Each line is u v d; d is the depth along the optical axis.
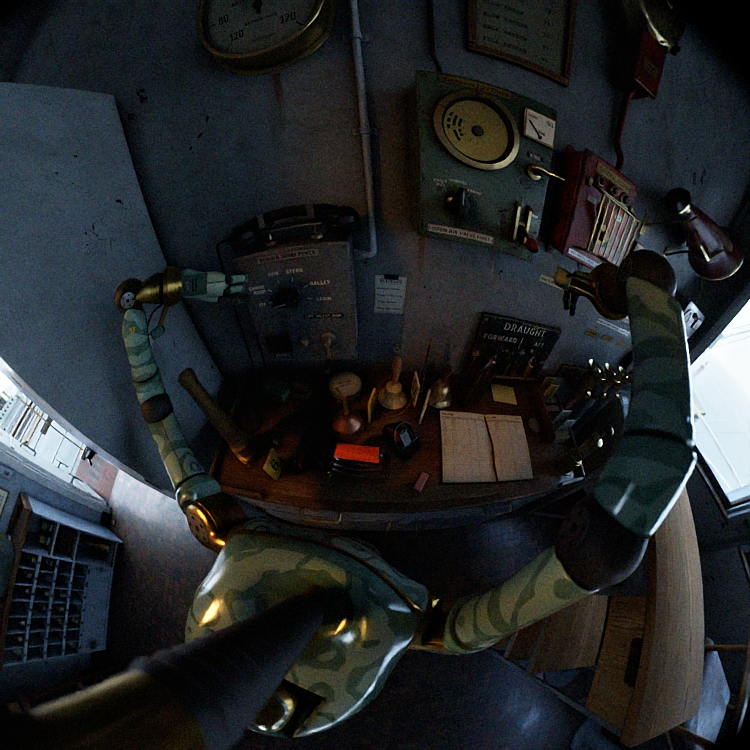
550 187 0.180
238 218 0.368
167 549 1.075
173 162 0.201
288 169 0.279
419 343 0.642
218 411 0.429
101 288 0.234
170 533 1.163
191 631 0.113
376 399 0.676
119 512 1.197
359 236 0.413
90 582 0.511
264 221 0.321
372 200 0.325
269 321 0.482
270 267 0.375
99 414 0.275
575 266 0.301
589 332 0.434
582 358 0.529
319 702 0.074
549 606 0.059
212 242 0.411
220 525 0.245
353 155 0.253
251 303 0.443
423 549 1.094
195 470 0.290
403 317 0.579
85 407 0.237
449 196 0.230
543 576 0.075
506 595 0.098
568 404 0.582
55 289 0.126
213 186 0.286
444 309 0.537
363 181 0.303
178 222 0.342
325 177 0.299
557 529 0.916
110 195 0.149
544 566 0.080
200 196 0.299
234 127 0.172
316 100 0.143
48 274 0.101
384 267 0.470
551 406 0.546
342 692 0.079
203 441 0.674
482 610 0.110
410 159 0.240
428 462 0.544
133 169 0.159
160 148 0.156
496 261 0.390
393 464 0.552
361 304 0.562
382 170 0.276
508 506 0.636
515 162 0.138
